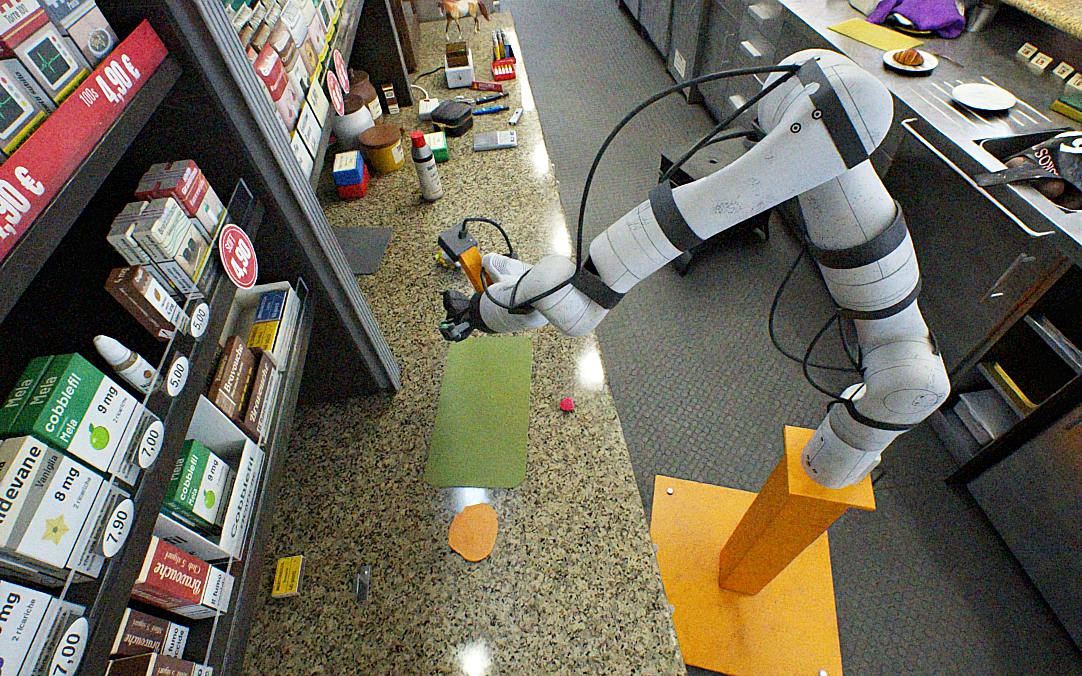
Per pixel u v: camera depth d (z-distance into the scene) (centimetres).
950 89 157.1
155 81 46.6
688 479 167.6
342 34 104.9
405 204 135.6
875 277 55.4
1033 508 134.8
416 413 94.2
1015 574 143.6
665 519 158.7
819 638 136.2
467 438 89.8
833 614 139.5
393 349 104.3
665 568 149.8
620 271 55.4
